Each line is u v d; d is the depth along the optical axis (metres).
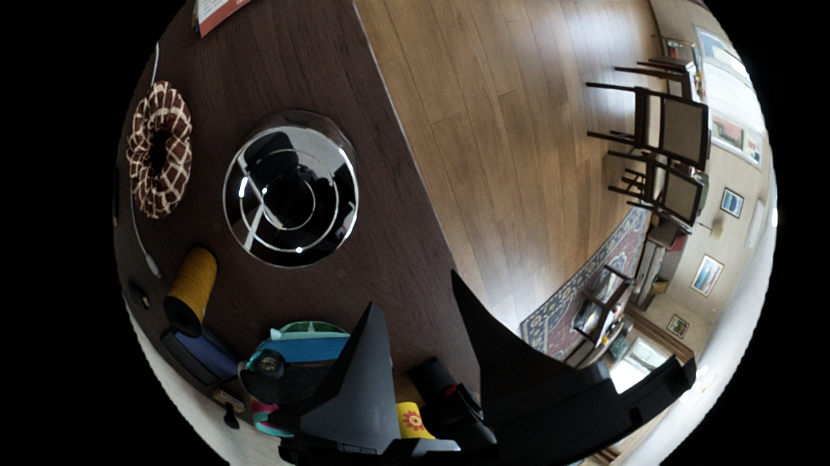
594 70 1.437
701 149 0.814
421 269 0.287
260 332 0.209
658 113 1.233
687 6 0.986
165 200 0.103
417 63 0.907
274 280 0.205
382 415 0.086
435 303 0.317
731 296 2.065
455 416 0.250
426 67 0.931
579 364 3.236
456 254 1.349
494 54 1.047
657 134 1.299
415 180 0.246
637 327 3.903
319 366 0.169
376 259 0.254
